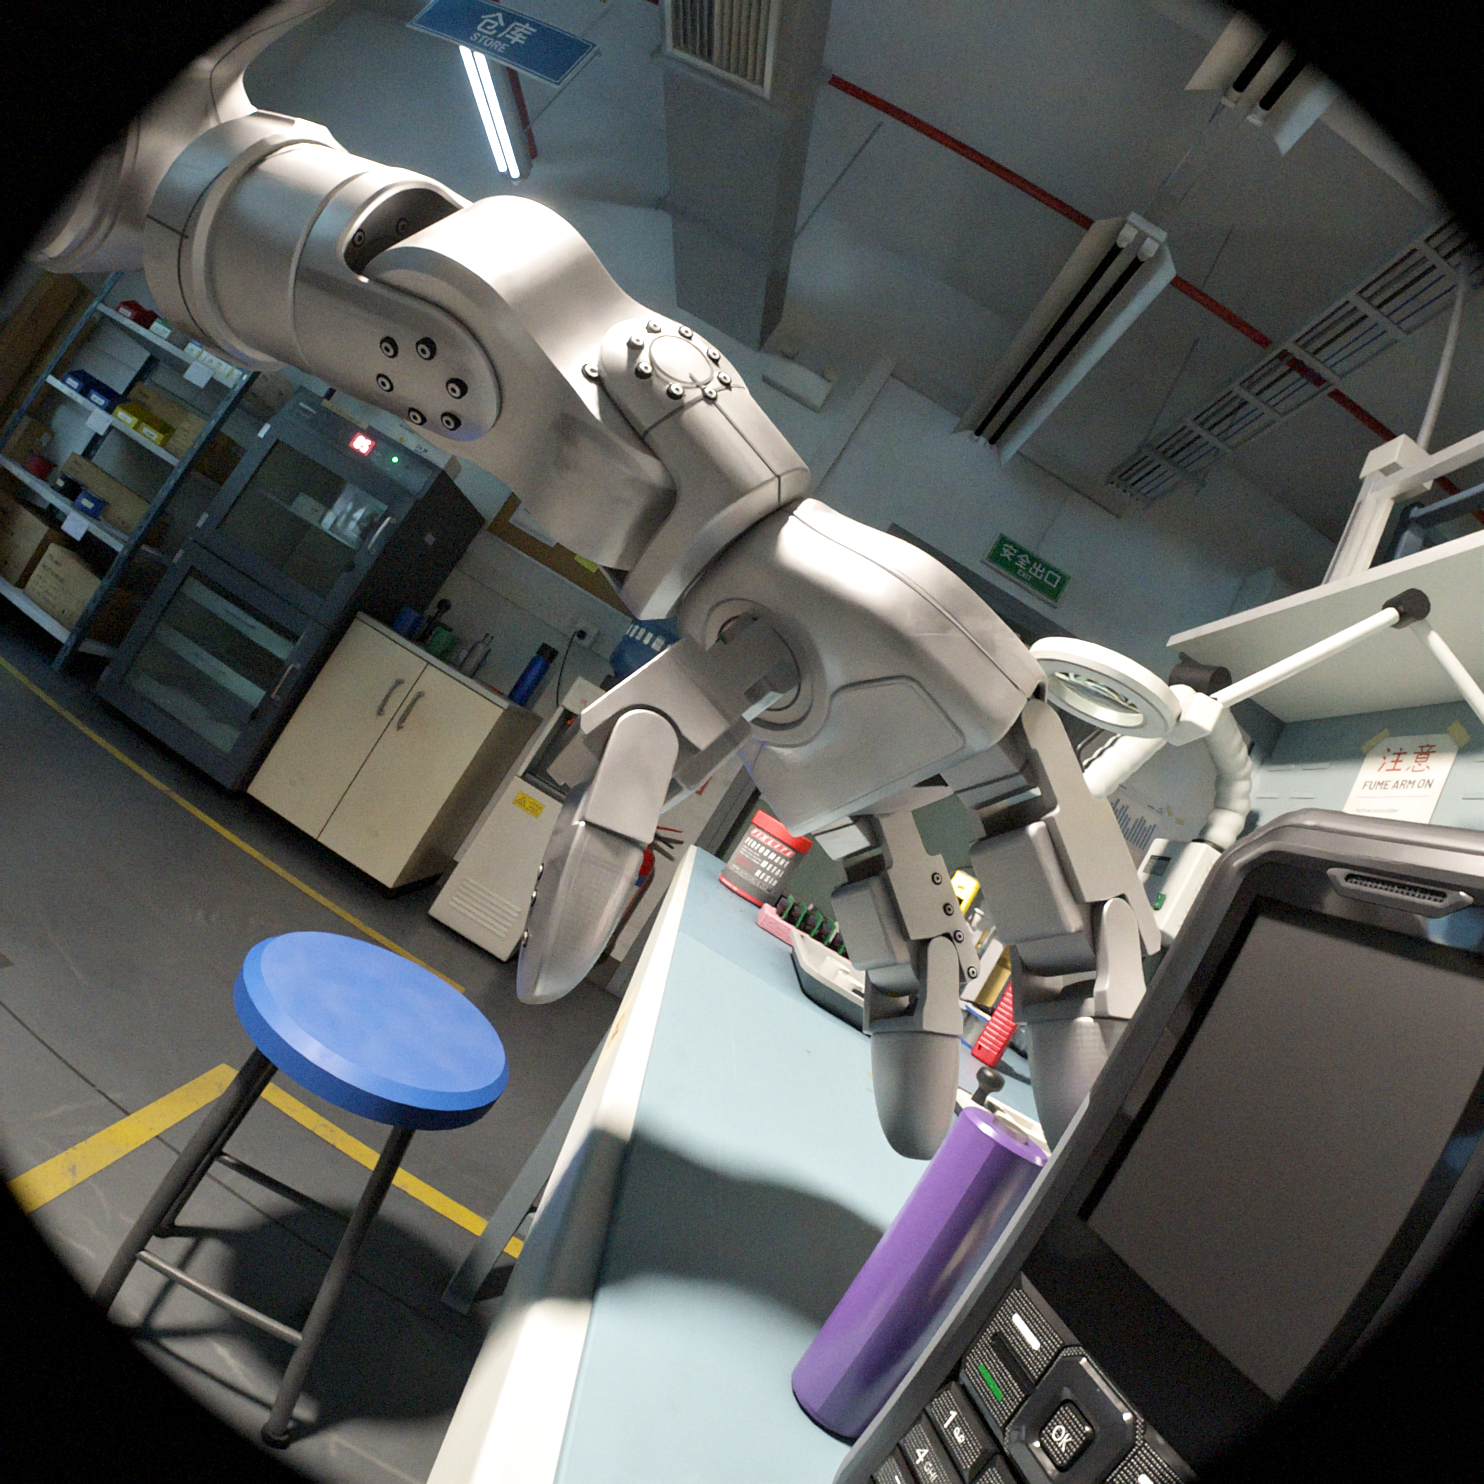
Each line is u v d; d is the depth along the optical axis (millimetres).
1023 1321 88
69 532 2393
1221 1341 68
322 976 746
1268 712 1171
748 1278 159
